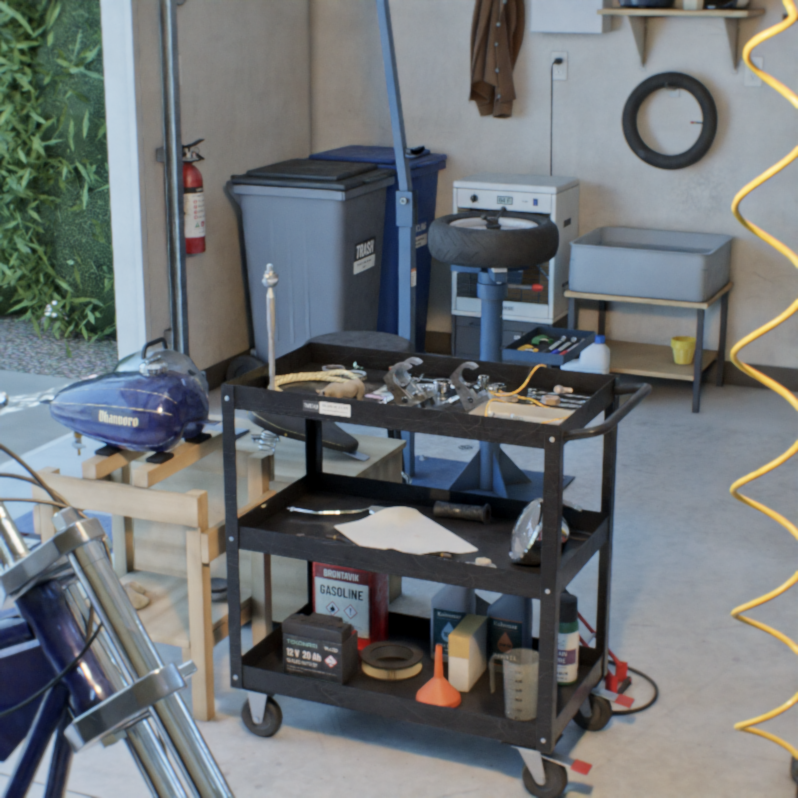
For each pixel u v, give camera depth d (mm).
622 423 5977
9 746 1909
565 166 6566
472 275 6617
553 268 6267
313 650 3538
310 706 3727
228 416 3355
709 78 6235
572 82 6464
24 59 6719
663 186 6419
